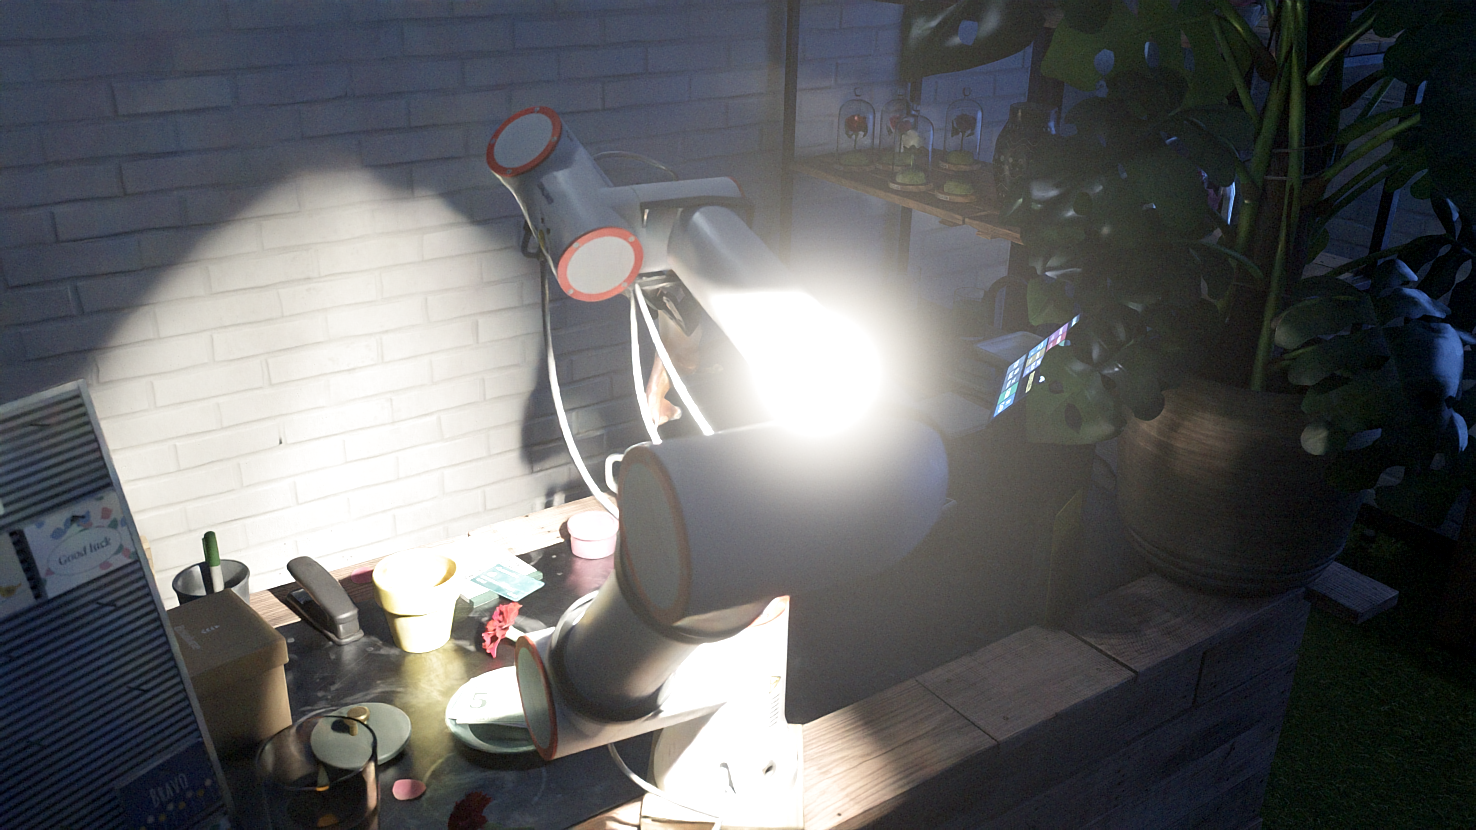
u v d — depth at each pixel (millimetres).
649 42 2545
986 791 1458
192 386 2247
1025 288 3048
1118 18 1503
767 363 980
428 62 2296
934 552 1760
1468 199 1241
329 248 2307
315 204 2266
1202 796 1795
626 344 2767
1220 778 1809
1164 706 1638
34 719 1004
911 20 1456
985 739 1388
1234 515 1572
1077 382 1545
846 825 1271
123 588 1066
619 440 2844
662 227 1114
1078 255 1490
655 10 2528
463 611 1596
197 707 1118
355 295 2366
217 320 2234
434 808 1266
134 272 2130
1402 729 2878
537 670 1133
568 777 1313
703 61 2630
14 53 1921
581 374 2721
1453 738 2852
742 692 1201
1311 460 1529
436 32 2283
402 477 2556
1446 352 1416
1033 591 1671
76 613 1032
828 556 802
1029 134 2377
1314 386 1447
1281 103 1494
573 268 1086
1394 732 2883
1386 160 1494
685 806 1216
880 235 3093
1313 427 1443
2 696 986
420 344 2477
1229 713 1751
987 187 2609
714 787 1243
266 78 2142
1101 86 11231
